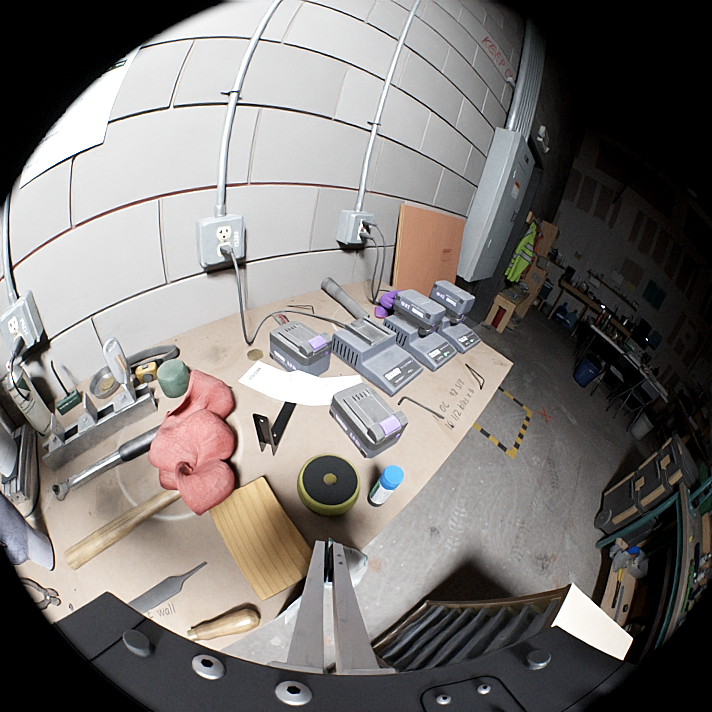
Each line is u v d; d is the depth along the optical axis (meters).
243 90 0.215
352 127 0.448
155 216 0.303
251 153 0.361
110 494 0.216
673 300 2.132
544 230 2.835
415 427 0.462
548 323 4.067
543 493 1.345
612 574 0.645
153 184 0.252
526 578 0.898
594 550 0.980
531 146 1.133
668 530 0.546
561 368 2.778
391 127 0.509
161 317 0.448
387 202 0.738
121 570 0.146
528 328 3.464
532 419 1.886
